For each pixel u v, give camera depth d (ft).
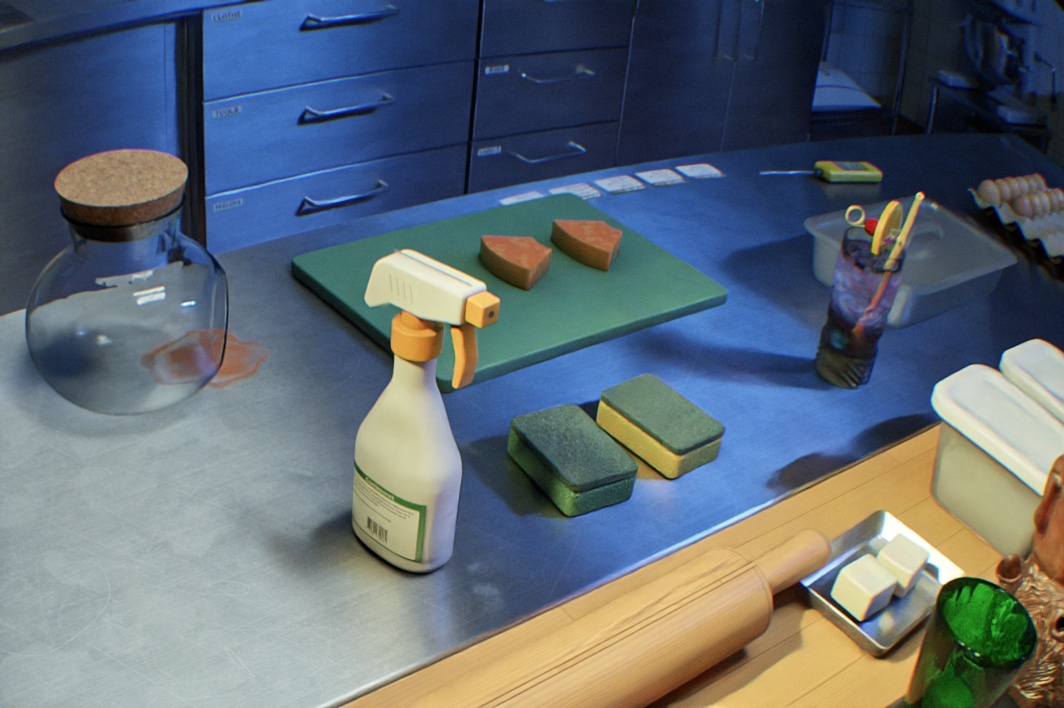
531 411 3.221
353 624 2.603
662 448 2.999
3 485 2.916
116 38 6.694
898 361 3.589
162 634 2.561
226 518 2.846
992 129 12.648
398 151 8.390
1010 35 11.256
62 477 2.944
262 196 8.019
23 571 2.689
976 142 5.776
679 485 3.012
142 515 2.845
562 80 8.547
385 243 3.814
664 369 3.422
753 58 9.500
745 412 3.282
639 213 4.243
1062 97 11.530
